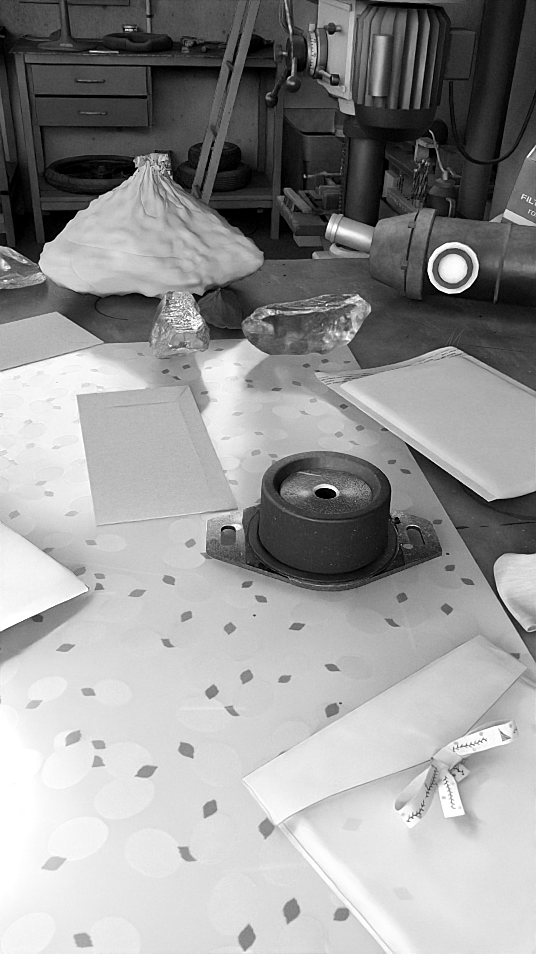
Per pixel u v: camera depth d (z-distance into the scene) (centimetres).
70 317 99.7
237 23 380.8
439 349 93.5
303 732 48.6
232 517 64.6
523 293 100.4
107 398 82.0
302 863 41.8
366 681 52.1
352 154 192.0
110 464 72.1
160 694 50.7
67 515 65.8
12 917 39.2
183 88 451.6
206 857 41.9
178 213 101.9
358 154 191.0
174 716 49.3
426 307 106.0
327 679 52.1
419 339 97.4
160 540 63.5
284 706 50.2
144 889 40.4
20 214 465.8
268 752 47.4
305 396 84.2
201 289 103.8
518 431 76.4
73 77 389.0
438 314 104.1
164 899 40.1
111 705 49.9
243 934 38.8
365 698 50.9
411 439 75.7
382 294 109.4
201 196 383.1
